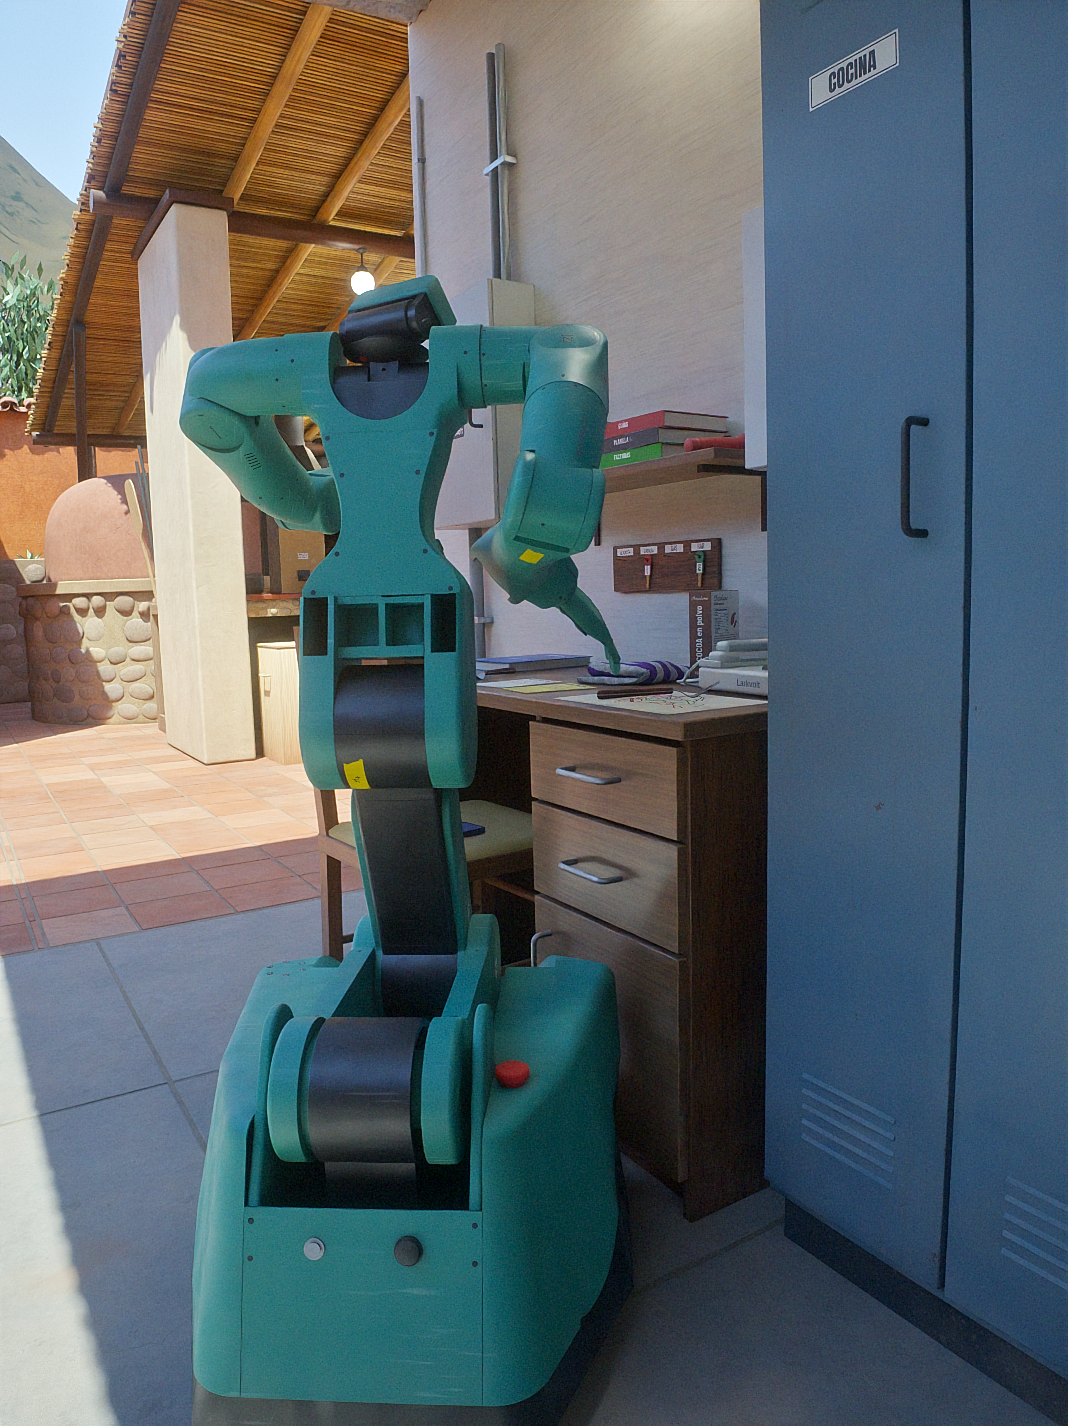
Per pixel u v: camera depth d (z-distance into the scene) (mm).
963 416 1021
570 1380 1059
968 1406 1088
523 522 999
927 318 1046
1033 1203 1025
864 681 1164
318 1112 1026
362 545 1196
